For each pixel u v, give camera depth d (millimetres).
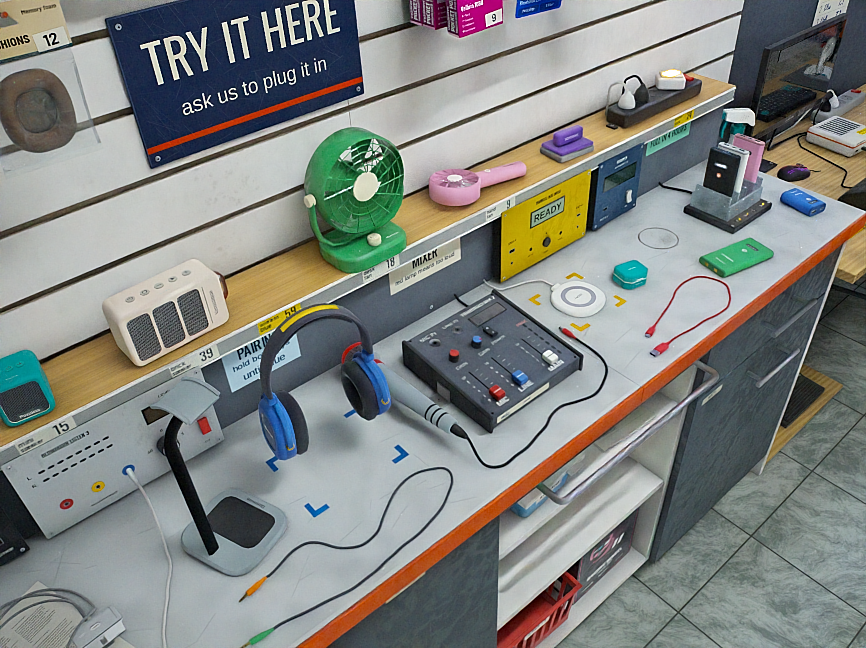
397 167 1146
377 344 1292
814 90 1955
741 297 1351
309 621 889
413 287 1288
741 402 1659
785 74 1796
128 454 1011
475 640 1272
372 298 1233
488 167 1400
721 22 1744
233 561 947
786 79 1812
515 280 1423
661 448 1584
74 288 993
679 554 1945
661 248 1487
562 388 1186
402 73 1190
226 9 945
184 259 1086
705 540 1975
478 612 1221
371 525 996
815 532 1975
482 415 1108
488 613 1252
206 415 1072
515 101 1417
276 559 960
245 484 1060
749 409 1731
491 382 1153
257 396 1164
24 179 884
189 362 1014
